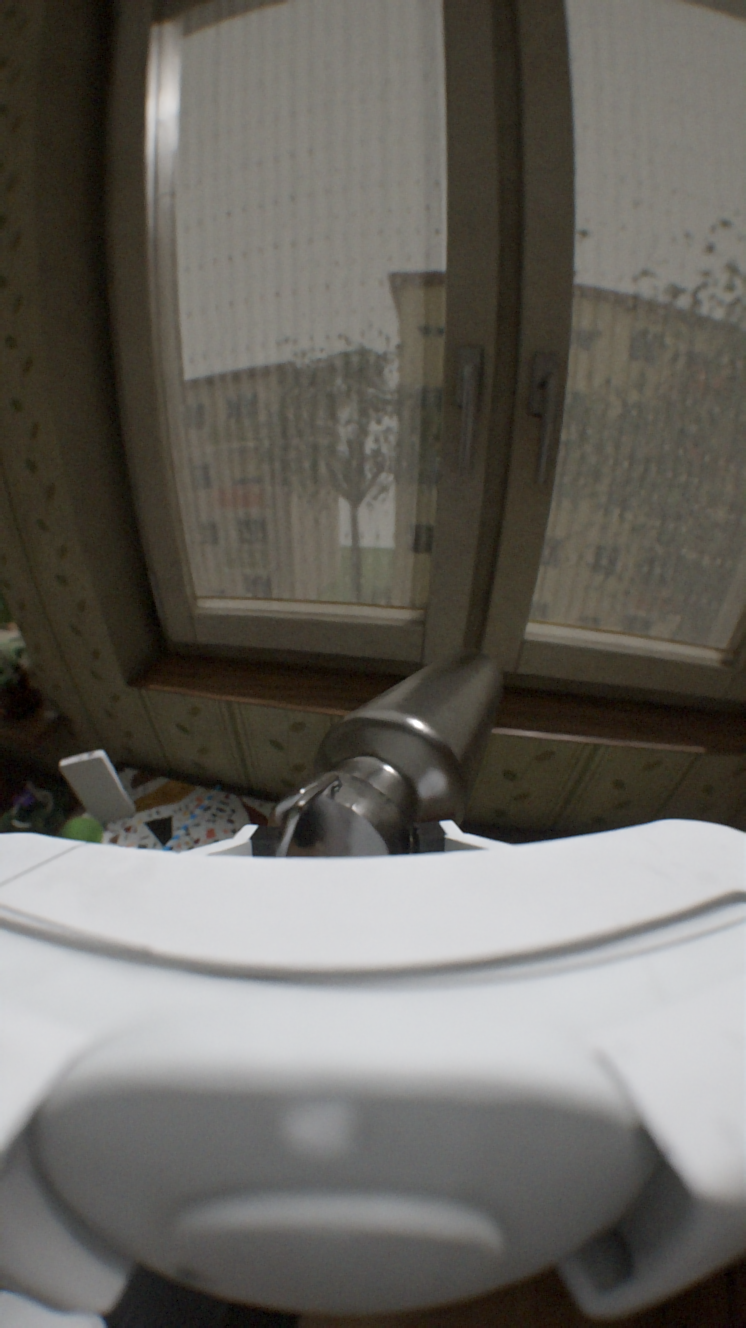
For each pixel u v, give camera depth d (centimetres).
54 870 6.0
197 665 60.9
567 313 25.7
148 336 33.9
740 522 33.1
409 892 6.0
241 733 55.4
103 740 66.6
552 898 5.2
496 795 51.7
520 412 33.0
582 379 30.5
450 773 14.7
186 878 6.4
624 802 47.6
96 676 56.3
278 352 35.3
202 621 57.2
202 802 58.9
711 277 18.8
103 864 6.6
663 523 36.6
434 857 7.5
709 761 40.3
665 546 37.8
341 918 5.3
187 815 56.4
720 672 42.3
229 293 31.4
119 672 54.3
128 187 21.6
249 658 62.3
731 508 32.6
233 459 44.2
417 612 51.5
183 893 5.8
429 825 11.9
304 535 48.6
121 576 51.2
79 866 6.3
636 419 31.0
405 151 19.2
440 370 33.9
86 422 37.6
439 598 47.4
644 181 15.0
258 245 27.7
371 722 15.8
